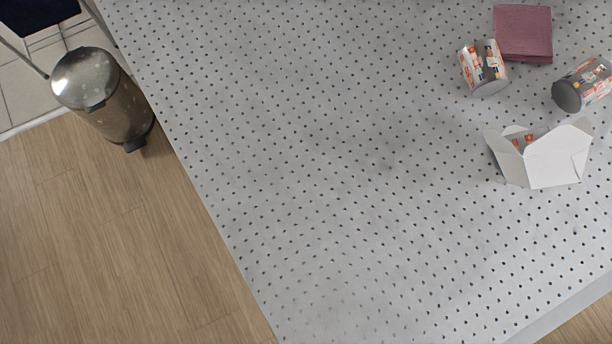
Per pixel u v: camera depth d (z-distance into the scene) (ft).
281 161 3.164
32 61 6.802
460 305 2.839
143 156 6.277
